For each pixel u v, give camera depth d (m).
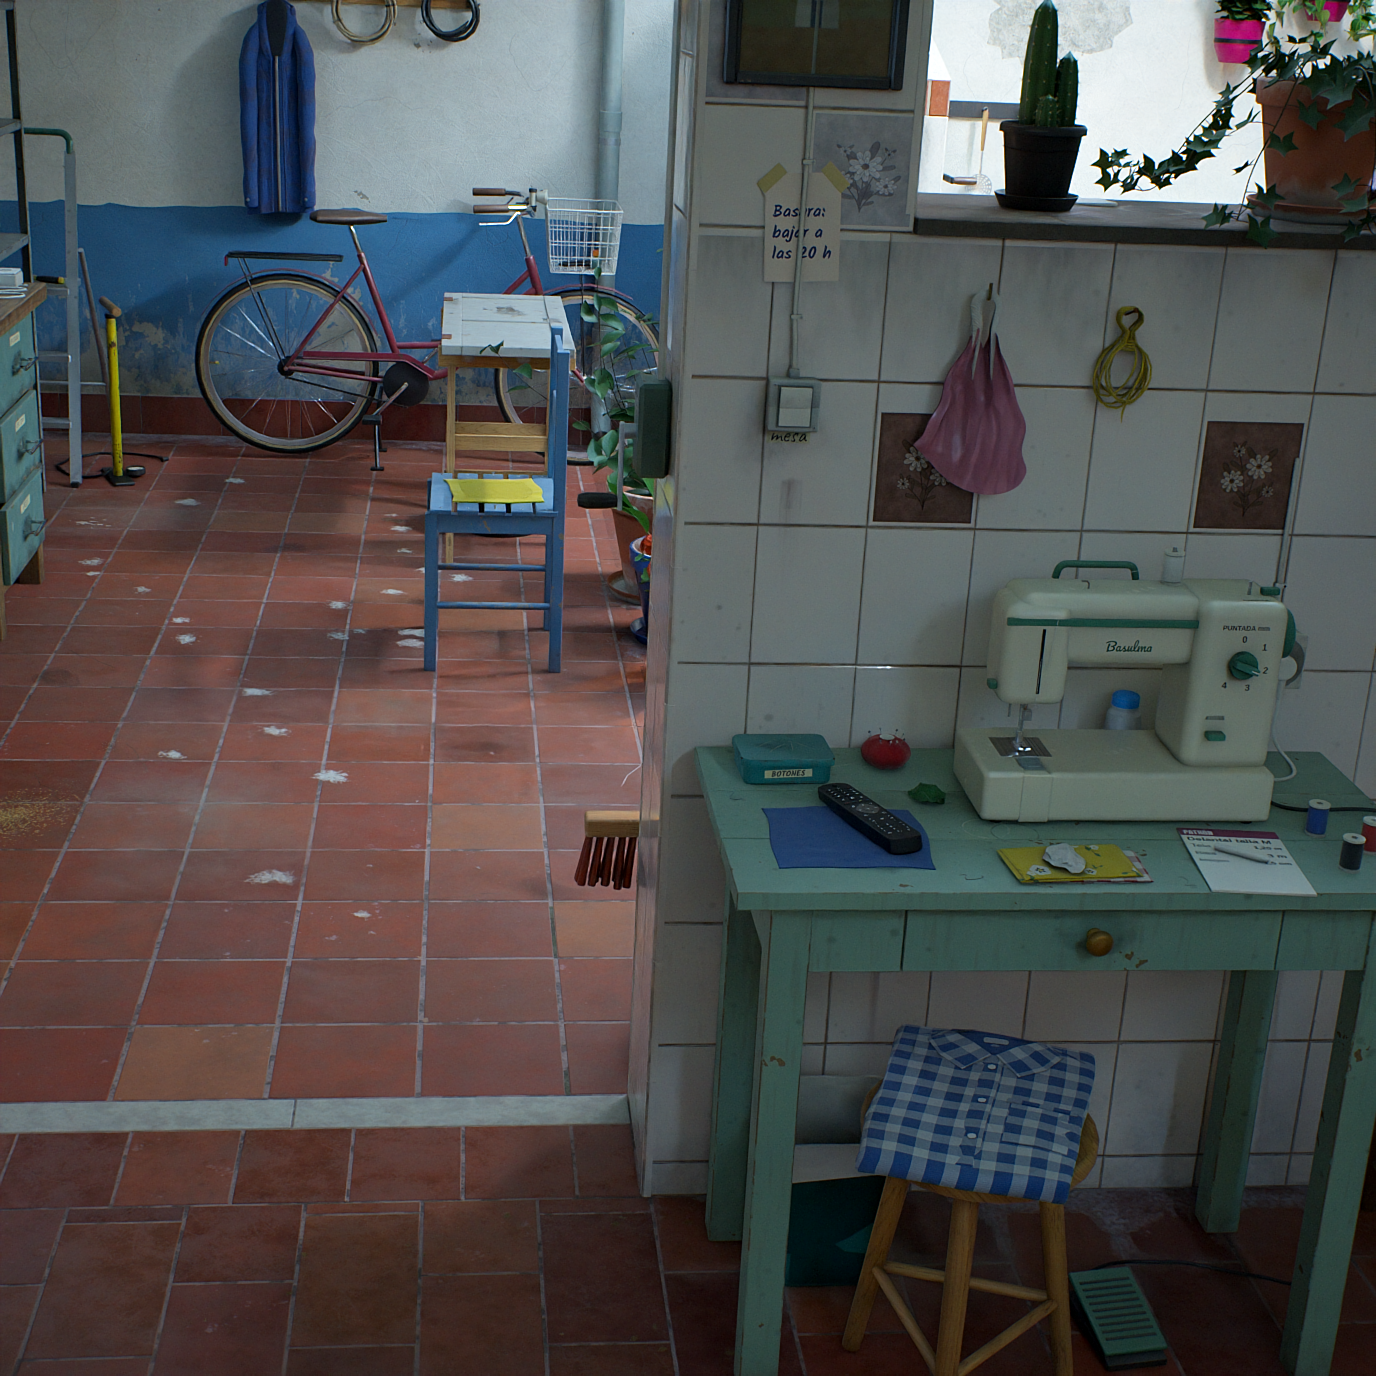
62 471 7.197
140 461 7.406
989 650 2.691
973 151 7.777
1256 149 7.886
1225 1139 3.081
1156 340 2.776
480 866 4.264
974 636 2.896
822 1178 2.871
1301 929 2.572
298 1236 3.015
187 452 7.572
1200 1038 3.160
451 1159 3.225
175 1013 3.620
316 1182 3.148
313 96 7.349
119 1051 3.489
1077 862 2.513
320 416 7.859
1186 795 2.668
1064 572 2.877
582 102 7.569
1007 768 2.646
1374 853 2.625
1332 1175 2.700
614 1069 3.510
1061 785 2.644
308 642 5.579
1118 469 2.834
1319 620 2.942
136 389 7.757
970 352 2.722
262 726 4.964
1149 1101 3.190
